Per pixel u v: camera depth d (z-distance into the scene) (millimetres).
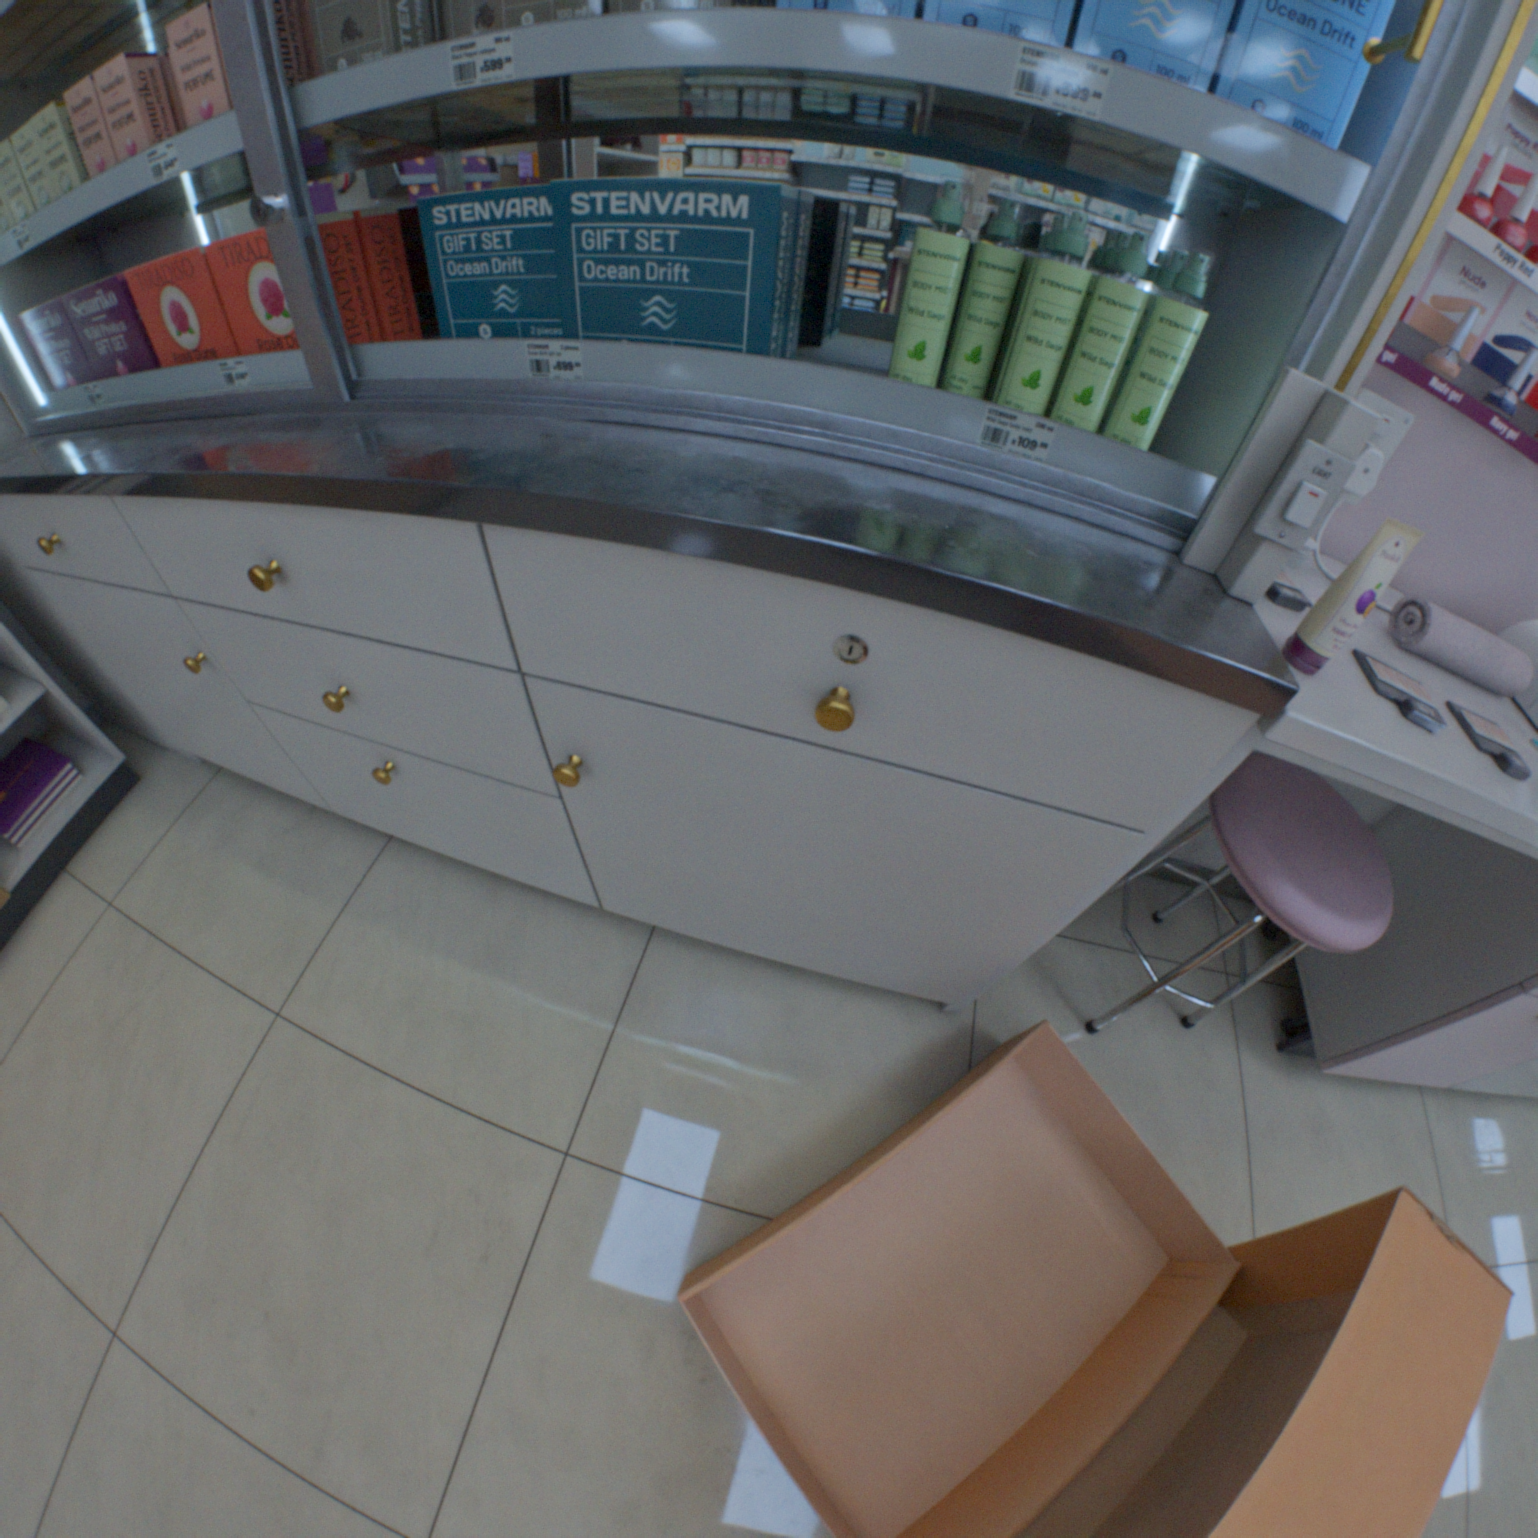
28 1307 401
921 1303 660
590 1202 714
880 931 715
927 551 331
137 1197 564
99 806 939
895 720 436
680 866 712
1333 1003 816
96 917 822
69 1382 364
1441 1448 193
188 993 783
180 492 394
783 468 390
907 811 517
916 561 322
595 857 758
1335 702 333
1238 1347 569
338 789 852
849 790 515
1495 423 328
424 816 823
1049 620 324
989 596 324
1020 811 478
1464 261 273
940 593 332
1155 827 473
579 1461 495
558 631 450
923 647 378
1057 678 366
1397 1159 766
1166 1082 881
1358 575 286
